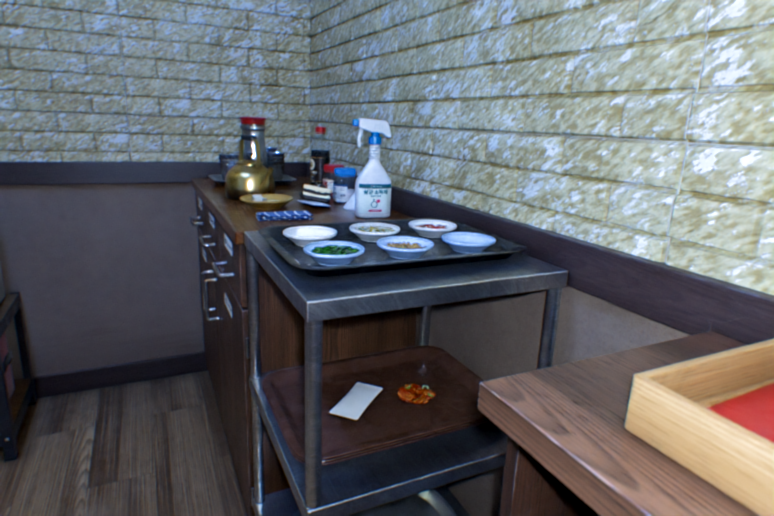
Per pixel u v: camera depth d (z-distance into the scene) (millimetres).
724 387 465
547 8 889
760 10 590
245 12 1954
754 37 598
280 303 1186
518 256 934
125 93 1853
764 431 407
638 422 410
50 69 1736
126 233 1963
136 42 1823
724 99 633
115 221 1936
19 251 1826
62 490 1494
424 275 795
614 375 516
